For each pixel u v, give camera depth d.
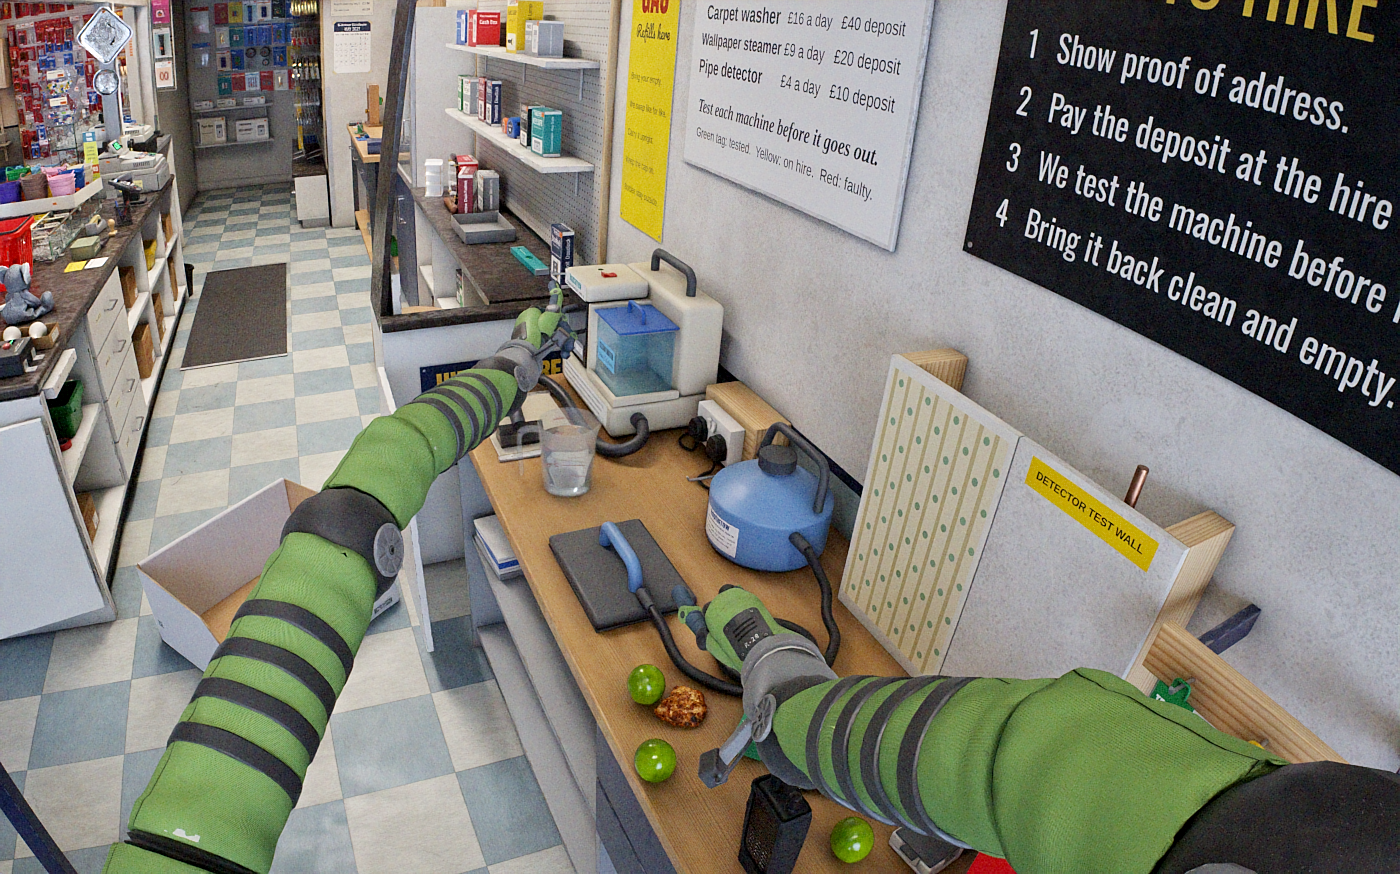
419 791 1.881
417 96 3.660
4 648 2.021
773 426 1.498
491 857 1.743
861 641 1.283
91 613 2.174
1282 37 0.647
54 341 2.037
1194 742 0.215
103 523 2.462
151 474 2.966
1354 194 0.621
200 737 0.444
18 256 2.396
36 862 1.459
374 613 2.407
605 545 1.416
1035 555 0.954
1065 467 0.895
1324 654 0.715
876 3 1.186
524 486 1.604
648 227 2.147
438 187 3.706
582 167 2.386
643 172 2.122
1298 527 0.737
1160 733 0.225
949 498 1.086
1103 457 0.977
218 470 3.047
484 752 2.020
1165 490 0.895
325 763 1.910
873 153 1.272
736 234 1.743
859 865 0.913
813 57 1.363
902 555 1.198
